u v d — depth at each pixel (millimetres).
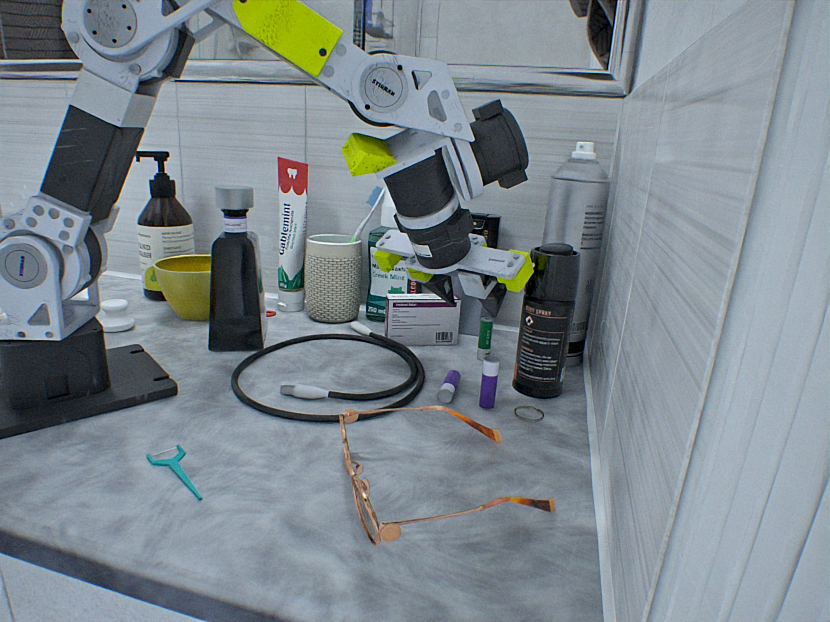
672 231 278
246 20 386
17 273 413
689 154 262
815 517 107
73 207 415
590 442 462
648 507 249
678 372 230
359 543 332
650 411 273
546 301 511
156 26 375
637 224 398
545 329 516
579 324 607
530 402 529
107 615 369
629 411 330
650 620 227
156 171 803
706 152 231
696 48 273
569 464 429
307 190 750
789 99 160
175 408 476
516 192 678
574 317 602
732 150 195
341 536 337
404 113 413
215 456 411
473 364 611
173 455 408
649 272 327
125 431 435
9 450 399
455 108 416
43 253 412
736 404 139
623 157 543
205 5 375
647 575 232
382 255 557
